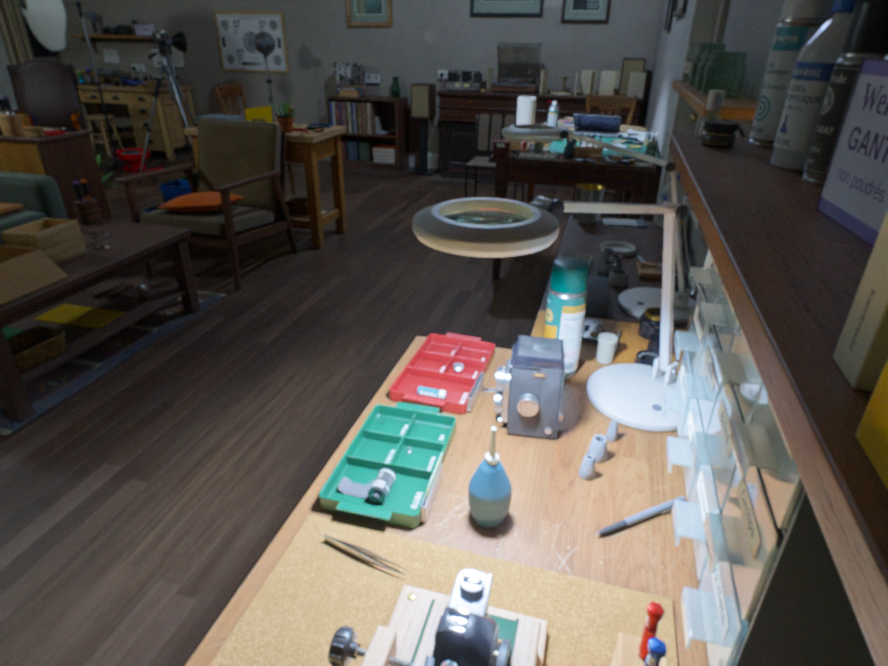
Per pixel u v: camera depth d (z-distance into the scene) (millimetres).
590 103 4393
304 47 6237
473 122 5694
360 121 6087
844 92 536
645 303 1351
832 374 247
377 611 603
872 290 231
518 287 3399
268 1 6126
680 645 578
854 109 449
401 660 521
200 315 3005
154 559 1608
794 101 622
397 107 5902
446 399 958
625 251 1735
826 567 351
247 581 639
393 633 532
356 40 6054
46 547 1640
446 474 799
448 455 836
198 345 2715
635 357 1106
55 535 1680
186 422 2176
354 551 662
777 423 381
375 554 660
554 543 692
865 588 163
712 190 549
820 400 229
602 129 3900
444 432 878
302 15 6093
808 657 387
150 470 1935
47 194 3212
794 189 557
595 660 559
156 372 2495
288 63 6364
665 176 2823
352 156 6324
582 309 971
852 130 448
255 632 580
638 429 897
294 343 2745
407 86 6120
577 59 5564
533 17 5509
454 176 5994
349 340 2780
